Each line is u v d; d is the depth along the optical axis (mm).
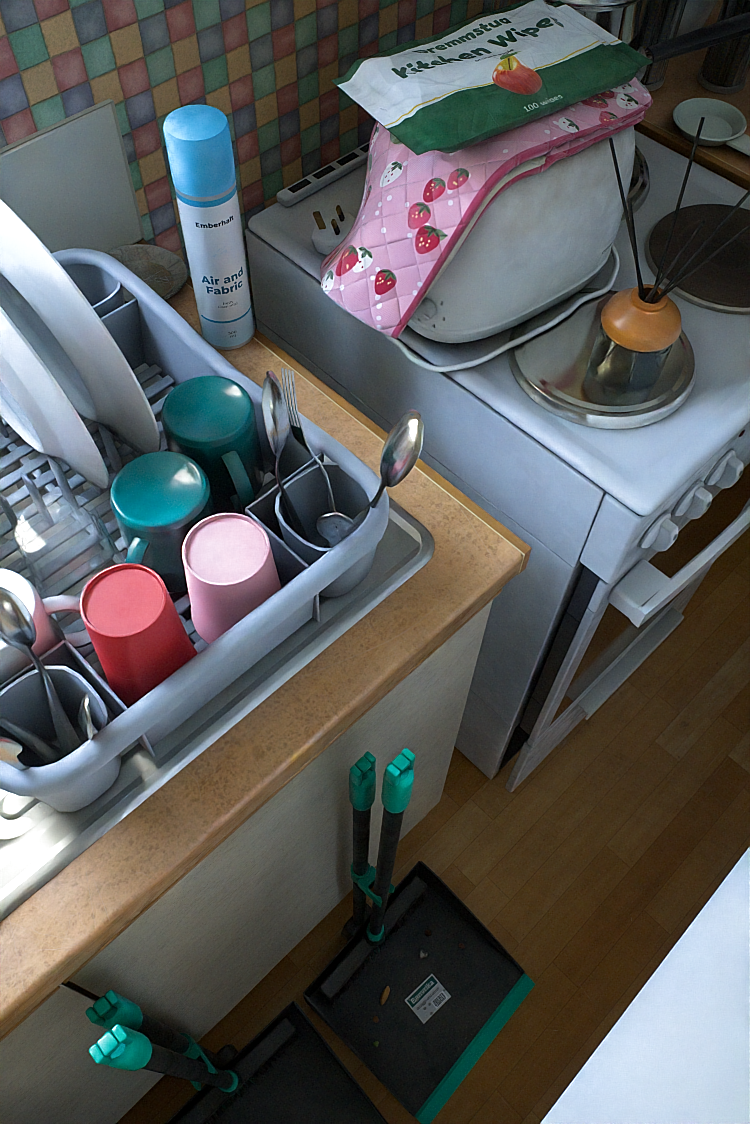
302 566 710
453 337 932
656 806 1613
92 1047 617
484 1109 1358
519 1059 1394
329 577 693
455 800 1612
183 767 707
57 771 598
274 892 1043
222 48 967
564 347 950
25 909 649
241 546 684
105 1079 1025
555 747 1669
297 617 741
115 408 727
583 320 973
